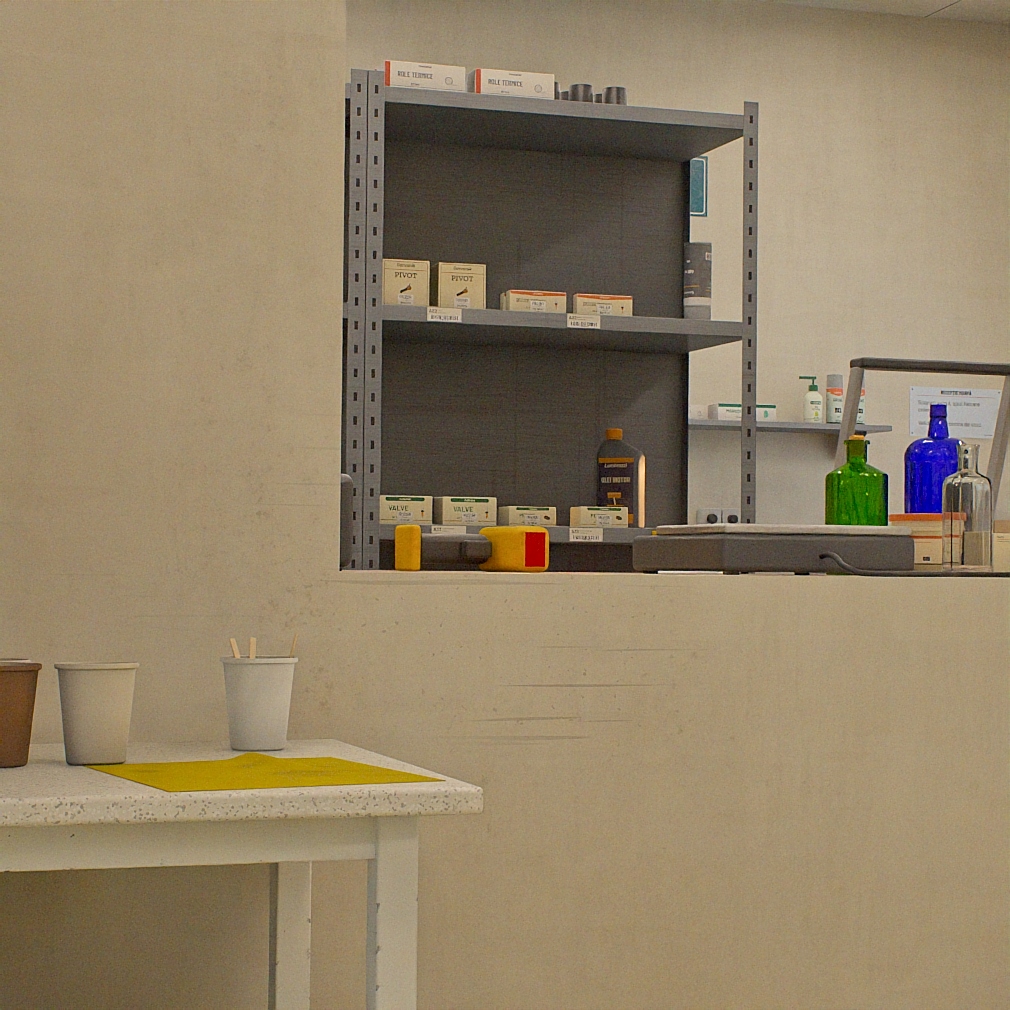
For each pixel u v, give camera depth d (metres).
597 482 5.108
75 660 2.176
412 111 4.718
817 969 2.421
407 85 4.671
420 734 2.285
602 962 2.342
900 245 8.823
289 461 2.249
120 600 2.191
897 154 8.829
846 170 8.756
